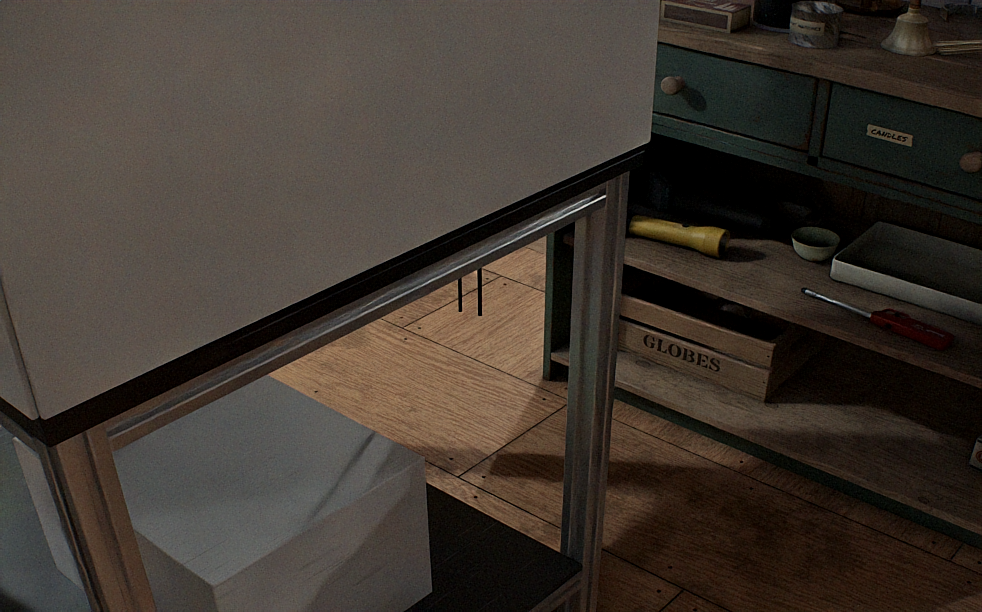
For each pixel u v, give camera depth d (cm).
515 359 239.5
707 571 182.8
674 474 205.4
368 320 100.6
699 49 173.6
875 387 216.6
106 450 83.4
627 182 124.0
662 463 208.3
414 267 100.9
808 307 191.0
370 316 100.6
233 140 79.5
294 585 125.7
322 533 125.9
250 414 142.6
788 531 191.3
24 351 72.9
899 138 160.1
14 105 65.6
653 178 224.9
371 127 89.3
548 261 216.9
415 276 103.1
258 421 141.3
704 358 216.0
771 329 233.8
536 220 114.1
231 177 80.7
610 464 208.1
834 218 221.9
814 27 165.2
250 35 76.9
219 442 137.3
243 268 84.9
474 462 208.6
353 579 133.9
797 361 218.5
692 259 206.2
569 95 107.2
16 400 76.5
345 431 139.6
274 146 82.6
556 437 215.4
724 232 204.3
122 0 68.3
